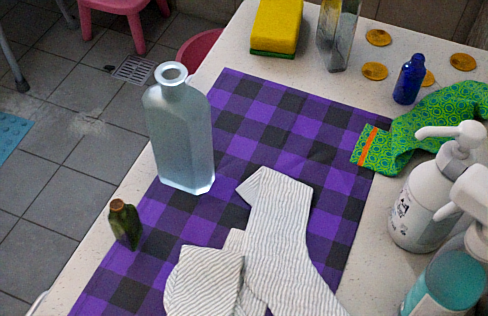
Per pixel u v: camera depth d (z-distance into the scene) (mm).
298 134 689
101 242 593
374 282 572
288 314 543
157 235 598
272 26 765
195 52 1803
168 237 597
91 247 589
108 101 1748
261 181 628
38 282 1373
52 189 1541
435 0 1572
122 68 1843
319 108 717
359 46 793
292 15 780
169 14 1999
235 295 544
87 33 1889
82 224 1476
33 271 1390
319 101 725
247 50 783
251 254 578
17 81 1739
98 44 1908
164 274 571
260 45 760
